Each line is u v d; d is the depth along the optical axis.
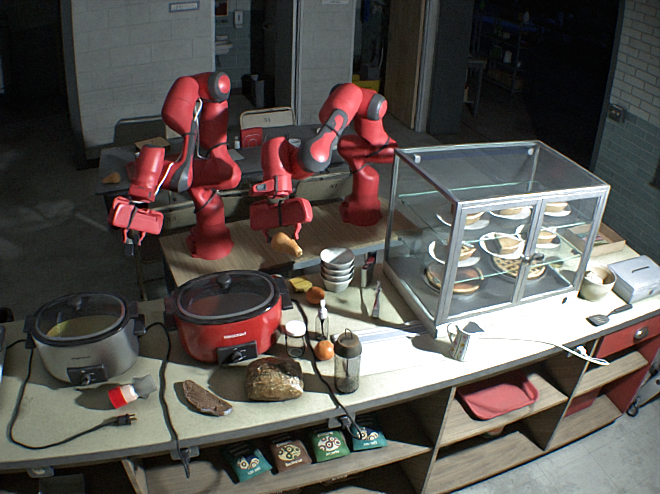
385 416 1.983
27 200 4.401
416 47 5.745
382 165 5.260
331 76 5.449
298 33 5.107
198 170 1.889
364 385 1.552
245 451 1.756
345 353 1.418
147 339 1.661
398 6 5.978
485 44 12.554
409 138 5.976
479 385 2.120
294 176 1.686
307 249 2.159
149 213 1.632
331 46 5.267
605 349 1.918
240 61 7.035
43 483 1.524
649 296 1.967
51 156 5.307
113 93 4.723
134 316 1.478
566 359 2.064
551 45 12.661
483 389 2.100
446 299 1.658
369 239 2.246
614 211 3.627
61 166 5.066
